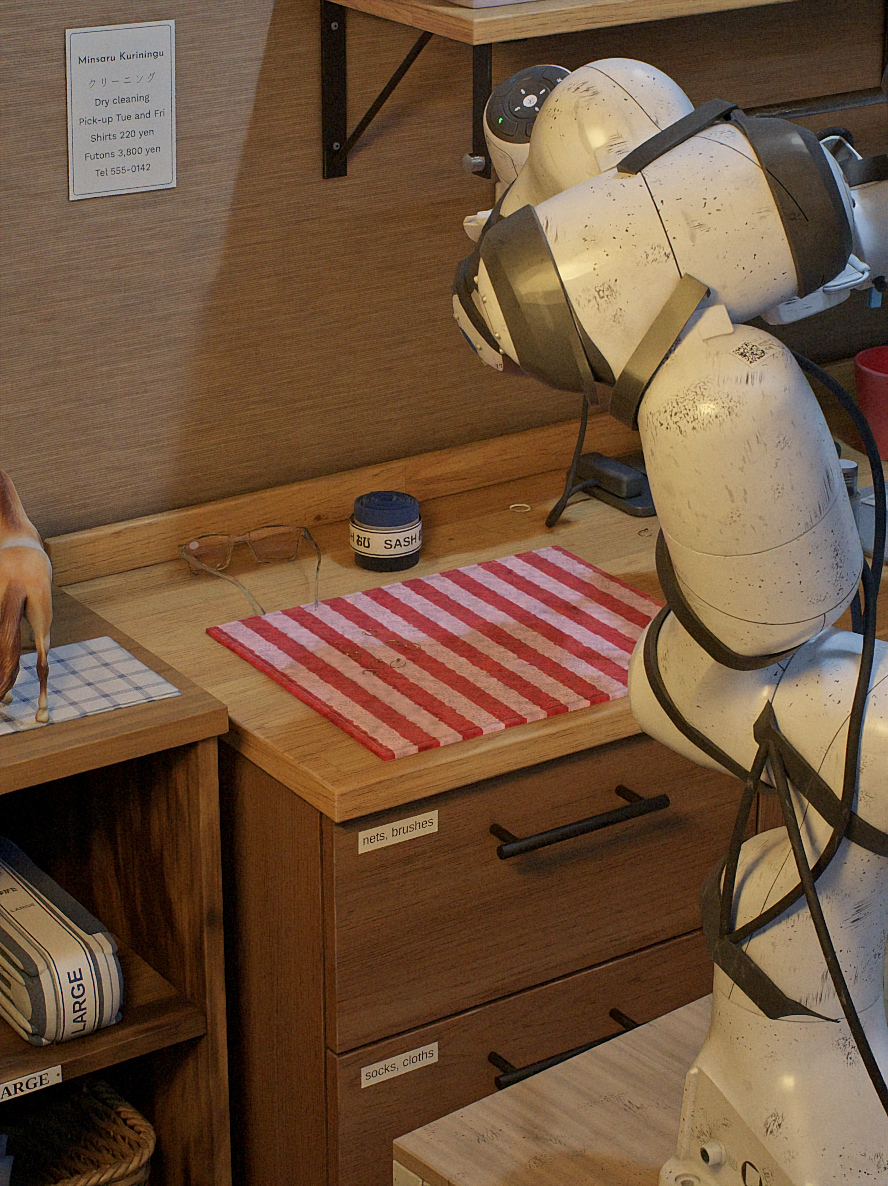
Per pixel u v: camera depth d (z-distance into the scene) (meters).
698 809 2.449
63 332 2.512
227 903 2.414
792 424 1.585
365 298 2.682
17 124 2.423
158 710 2.207
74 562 2.567
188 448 2.625
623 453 2.893
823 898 1.772
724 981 1.839
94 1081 2.452
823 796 1.729
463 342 2.763
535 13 2.316
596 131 1.662
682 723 1.779
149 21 2.461
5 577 2.146
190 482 2.638
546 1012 2.425
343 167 2.614
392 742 2.260
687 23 2.791
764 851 1.813
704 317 1.599
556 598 2.532
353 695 2.342
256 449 2.668
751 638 1.671
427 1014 2.348
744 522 1.605
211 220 2.560
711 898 1.831
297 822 2.273
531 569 2.596
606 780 2.377
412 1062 2.356
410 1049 2.350
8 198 2.440
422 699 2.335
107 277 2.519
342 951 2.274
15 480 2.534
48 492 2.557
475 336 2.008
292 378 2.665
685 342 1.597
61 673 2.267
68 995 2.250
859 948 1.800
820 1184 1.781
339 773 2.218
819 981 1.800
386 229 2.670
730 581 1.640
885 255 2.287
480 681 2.368
